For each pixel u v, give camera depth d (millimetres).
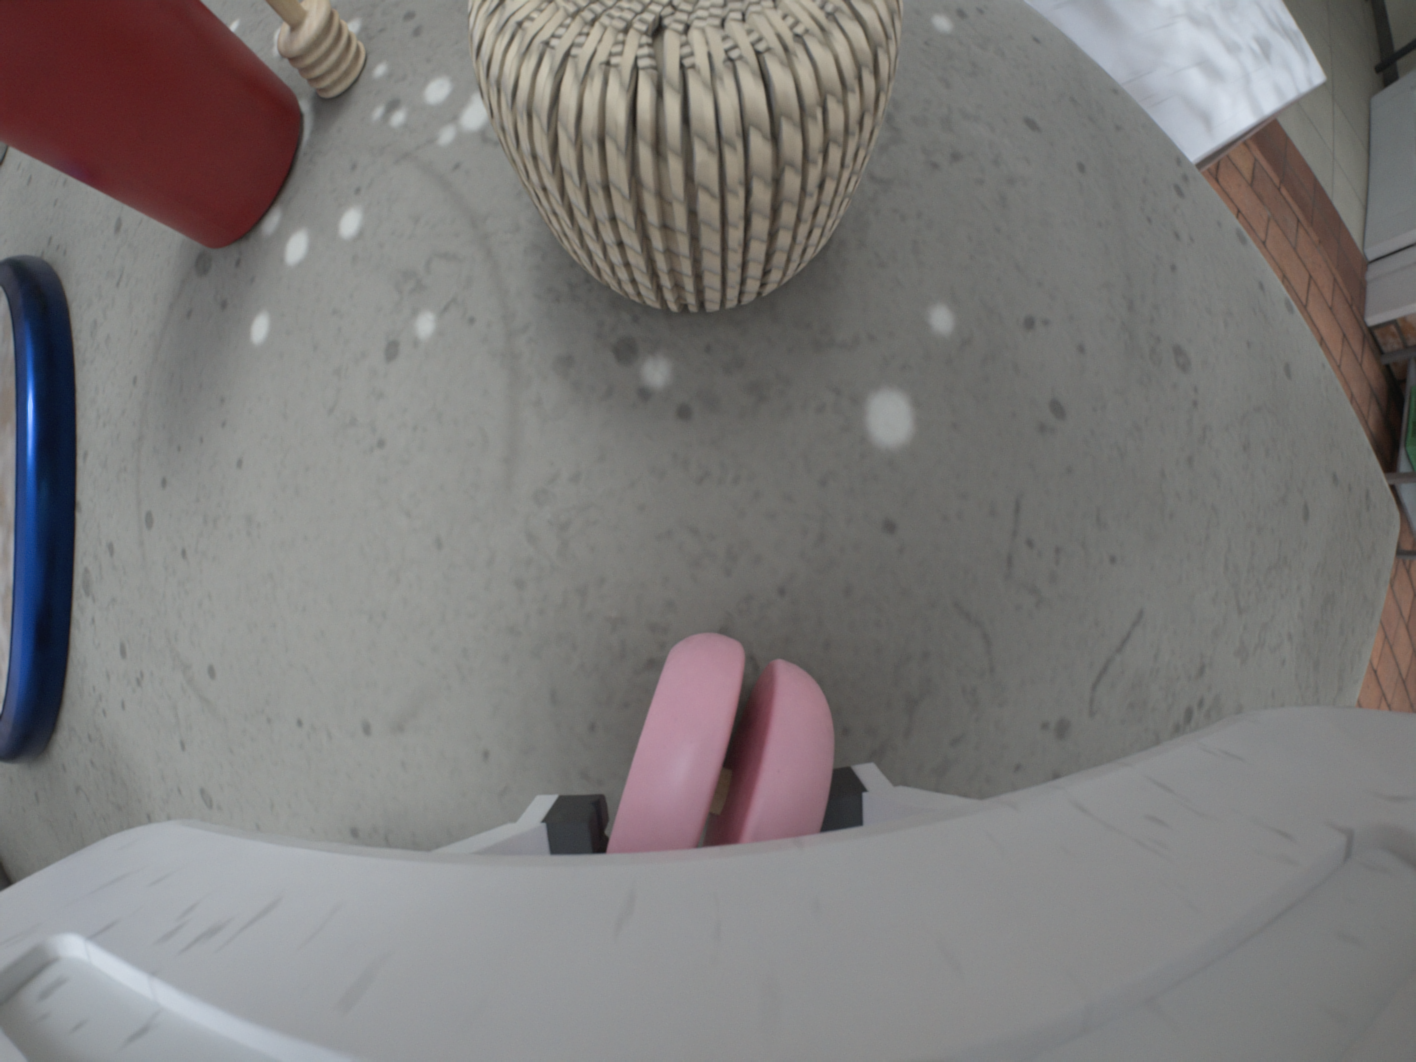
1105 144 121
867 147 82
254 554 136
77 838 148
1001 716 129
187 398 136
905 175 125
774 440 129
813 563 130
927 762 130
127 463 138
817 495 129
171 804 142
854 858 55
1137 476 125
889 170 125
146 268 135
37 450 120
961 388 126
